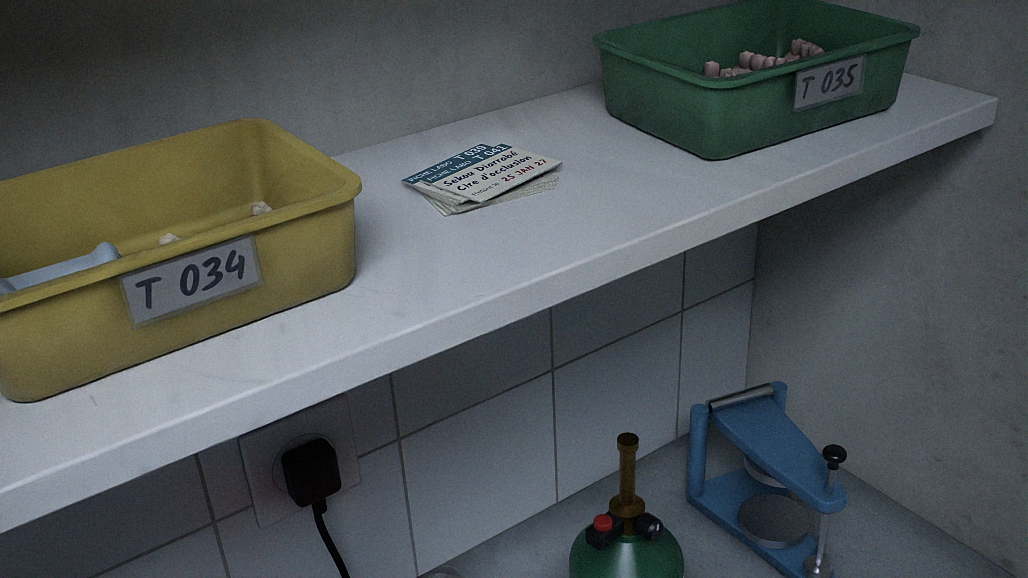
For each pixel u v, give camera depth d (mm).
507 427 836
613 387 898
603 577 742
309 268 467
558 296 502
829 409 934
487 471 843
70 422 404
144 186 526
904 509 886
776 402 880
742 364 1004
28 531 616
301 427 703
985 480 810
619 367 892
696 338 942
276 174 541
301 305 478
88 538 643
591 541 729
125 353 428
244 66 591
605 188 579
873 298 846
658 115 627
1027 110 679
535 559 856
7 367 400
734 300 954
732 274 936
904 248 803
